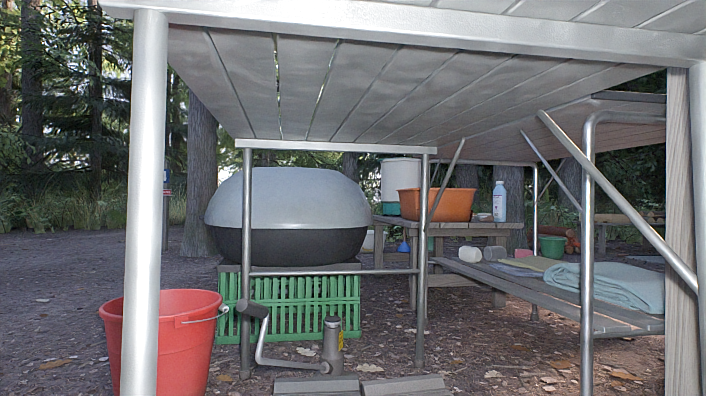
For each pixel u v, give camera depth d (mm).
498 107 692
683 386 588
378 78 542
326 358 1065
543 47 358
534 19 354
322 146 1121
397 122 835
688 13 345
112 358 902
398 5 331
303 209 1270
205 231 3439
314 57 462
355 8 325
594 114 752
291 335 1410
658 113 780
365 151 1143
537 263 1317
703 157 389
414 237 1822
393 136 1017
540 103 660
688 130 586
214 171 3524
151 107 294
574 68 487
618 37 369
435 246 2654
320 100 666
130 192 290
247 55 458
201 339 951
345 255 1388
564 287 1053
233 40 416
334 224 1285
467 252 1507
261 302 1395
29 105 6669
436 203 1091
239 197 1292
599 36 365
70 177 6661
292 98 650
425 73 513
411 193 1870
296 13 316
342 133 983
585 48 363
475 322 1654
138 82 293
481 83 553
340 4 322
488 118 784
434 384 873
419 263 1194
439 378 885
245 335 1104
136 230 287
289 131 965
